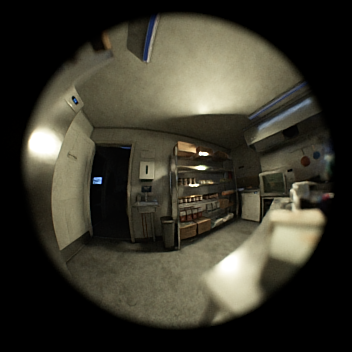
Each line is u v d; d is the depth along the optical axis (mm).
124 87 648
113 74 417
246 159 2170
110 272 338
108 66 296
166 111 1232
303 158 536
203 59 392
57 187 349
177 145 1484
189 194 1733
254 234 201
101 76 366
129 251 816
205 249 938
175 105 1113
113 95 702
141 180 1370
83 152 848
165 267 621
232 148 2676
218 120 1414
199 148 1657
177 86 776
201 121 1494
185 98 978
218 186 2117
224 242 1004
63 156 445
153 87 758
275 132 809
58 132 191
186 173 1812
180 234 1140
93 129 1157
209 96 906
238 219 1732
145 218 1237
